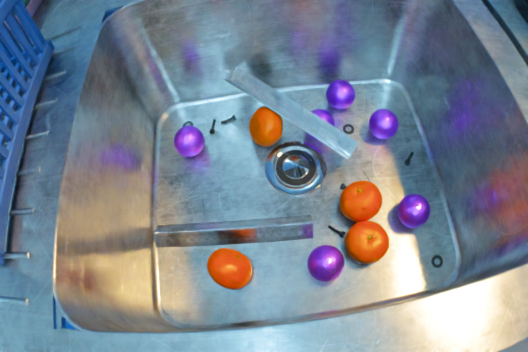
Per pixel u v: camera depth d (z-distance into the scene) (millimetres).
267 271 419
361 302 395
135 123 441
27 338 201
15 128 269
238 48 459
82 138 304
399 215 416
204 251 435
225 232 431
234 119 513
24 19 270
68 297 233
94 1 381
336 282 408
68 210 265
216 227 435
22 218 248
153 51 439
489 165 334
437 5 376
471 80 345
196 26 417
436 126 449
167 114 531
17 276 224
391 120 455
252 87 485
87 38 343
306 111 464
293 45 465
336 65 506
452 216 427
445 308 201
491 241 335
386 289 399
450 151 419
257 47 462
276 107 478
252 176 476
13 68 261
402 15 425
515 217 291
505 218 309
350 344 197
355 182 429
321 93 531
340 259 384
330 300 399
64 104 300
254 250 432
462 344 188
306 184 466
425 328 197
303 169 473
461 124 383
